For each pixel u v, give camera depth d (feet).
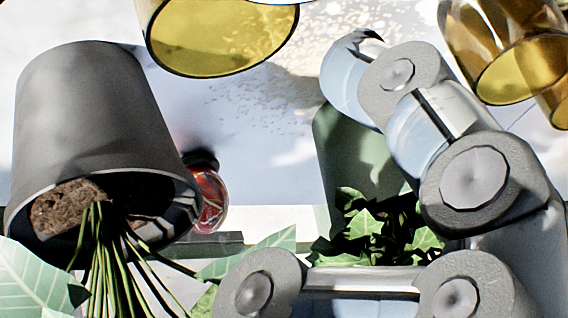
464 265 0.320
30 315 1.171
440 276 0.324
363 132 1.860
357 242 1.658
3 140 1.704
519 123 2.424
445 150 0.408
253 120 1.953
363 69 0.498
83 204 1.440
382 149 1.817
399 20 1.775
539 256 0.347
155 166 1.344
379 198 1.740
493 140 0.391
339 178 1.858
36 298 1.160
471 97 0.444
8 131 1.682
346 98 0.512
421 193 0.400
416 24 1.808
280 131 2.036
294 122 2.019
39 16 1.417
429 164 0.414
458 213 0.377
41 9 1.403
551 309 0.331
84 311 3.363
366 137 1.850
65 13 1.433
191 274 1.306
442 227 0.379
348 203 1.738
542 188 0.370
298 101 1.940
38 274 1.122
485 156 0.386
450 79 0.464
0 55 1.470
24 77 1.498
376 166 1.797
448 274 0.323
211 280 1.292
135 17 1.505
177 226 1.593
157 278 1.365
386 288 0.337
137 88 1.496
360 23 1.742
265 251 0.394
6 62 1.493
